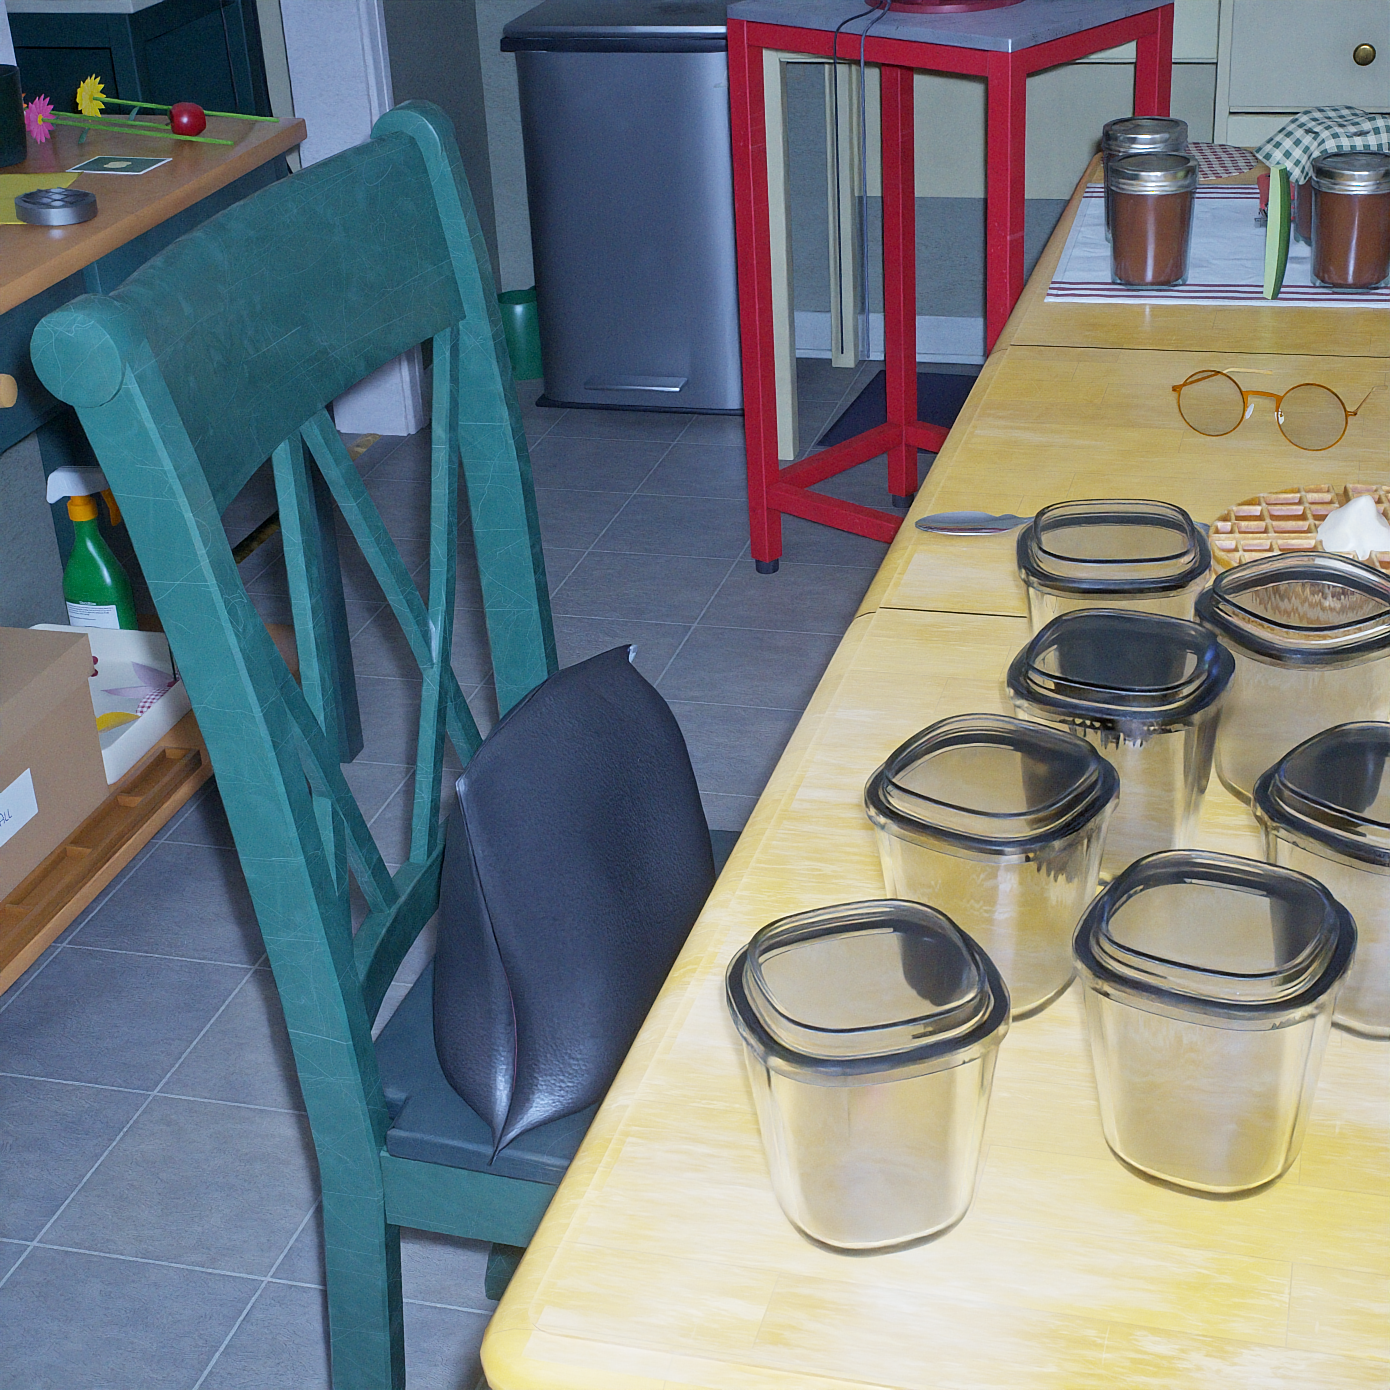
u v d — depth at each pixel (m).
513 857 1.379
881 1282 0.870
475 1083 1.471
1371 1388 0.810
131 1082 2.322
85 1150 2.227
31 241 2.186
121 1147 2.228
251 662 1.312
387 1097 1.503
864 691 1.307
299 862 1.367
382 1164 1.487
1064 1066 0.984
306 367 1.479
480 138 4.181
